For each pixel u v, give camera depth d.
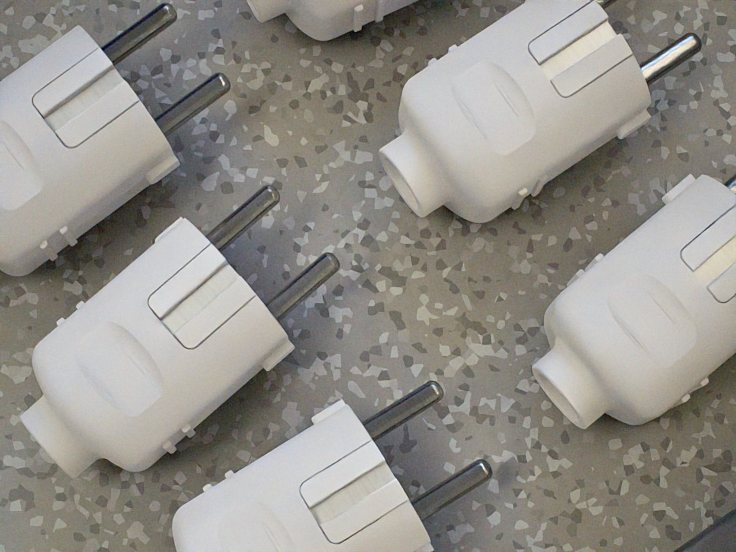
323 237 0.392
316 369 0.388
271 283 0.390
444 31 0.399
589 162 0.396
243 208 0.372
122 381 0.351
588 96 0.362
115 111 0.358
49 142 0.356
